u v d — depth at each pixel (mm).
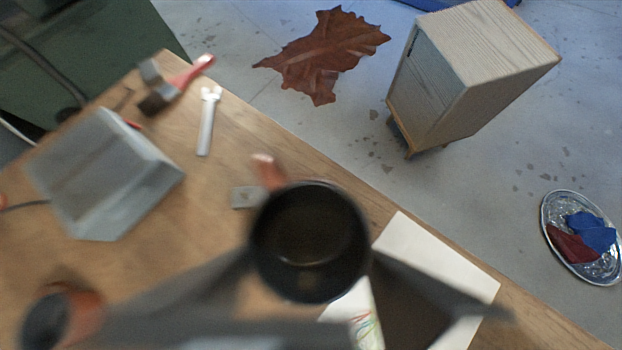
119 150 372
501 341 303
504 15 808
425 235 361
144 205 392
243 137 461
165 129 485
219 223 396
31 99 995
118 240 398
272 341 51
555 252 1067
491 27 790
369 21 1811
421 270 98
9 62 889
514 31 775
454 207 1199
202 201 414
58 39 956
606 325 961
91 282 374
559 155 1264
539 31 1629
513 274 1060
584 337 298
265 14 1948
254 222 150
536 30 1635
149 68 533
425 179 1271
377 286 121
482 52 750
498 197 1201
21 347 302
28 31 880
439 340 70
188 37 1910
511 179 1233
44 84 1000
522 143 1308
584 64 1487
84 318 324
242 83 1660
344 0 1937
